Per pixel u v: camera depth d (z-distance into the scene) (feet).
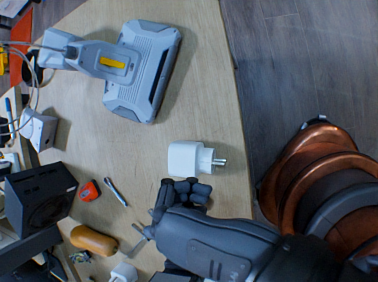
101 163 1.245
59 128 1.353
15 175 0.998
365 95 2.532
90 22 1.121
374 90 2.461
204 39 0.914
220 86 0.928
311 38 2.681
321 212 1.181
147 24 0.874
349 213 1.087
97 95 1.175
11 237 1.334
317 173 1.548
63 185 1.239
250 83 3.131
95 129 1.219
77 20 1.159
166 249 0.398
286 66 2.899
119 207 1.255
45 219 1.261
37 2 4.528
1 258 1.034
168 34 0.870
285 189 1.791
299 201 1.641
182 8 0.919
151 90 0.944
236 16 3.001
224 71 0.910
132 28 0.883
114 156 1.197
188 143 0.893
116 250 1.248
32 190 1.022
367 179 1.159
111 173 1.228
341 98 2.685
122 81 0.938
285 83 2.951
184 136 1.025
